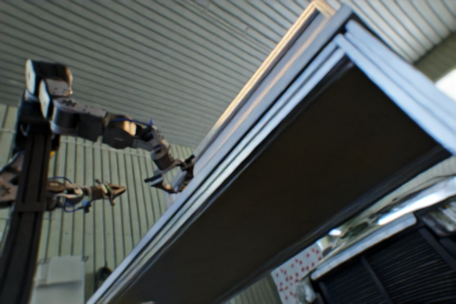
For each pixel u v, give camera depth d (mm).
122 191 1195
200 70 4403
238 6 3837
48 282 2718
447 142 319
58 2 3211
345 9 440
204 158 1915
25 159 803
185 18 3744
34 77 803
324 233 1101
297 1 4018
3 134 3617
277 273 4402
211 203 667
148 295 1145
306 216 1017
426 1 4765
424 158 896
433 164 896
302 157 706
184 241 869
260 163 670
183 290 1237
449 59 5423
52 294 2735
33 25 3331
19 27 3302
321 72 463
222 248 1008
